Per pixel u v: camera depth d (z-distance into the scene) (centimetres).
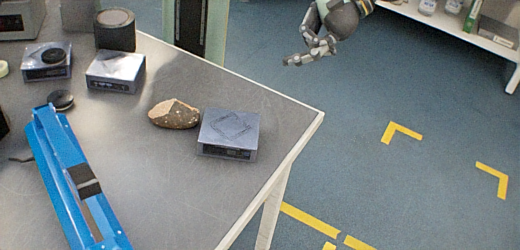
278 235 185.0
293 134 105.5
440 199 210.7
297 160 218.8
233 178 93.1
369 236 189.8
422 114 259.8
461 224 200.2
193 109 101.0
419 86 281.6
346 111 252.2
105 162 91.7
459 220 202.0
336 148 228.6
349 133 238.5
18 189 83.2
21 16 115.3
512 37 297.6
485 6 333.2
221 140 94.4
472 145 244.5
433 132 248.5
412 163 227.3
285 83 264.5
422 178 220.0
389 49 311.6
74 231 72.1
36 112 86.0
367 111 254.7
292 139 104.2
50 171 80.5
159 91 111.1
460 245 191.0
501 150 244.7
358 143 233.5
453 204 209.2
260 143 101.9
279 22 318.8
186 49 160.7
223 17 151.5
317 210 197.3
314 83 268.3
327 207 199.2
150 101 107.9
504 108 277.6
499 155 241.1
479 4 286.3
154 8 313.1
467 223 201.1
